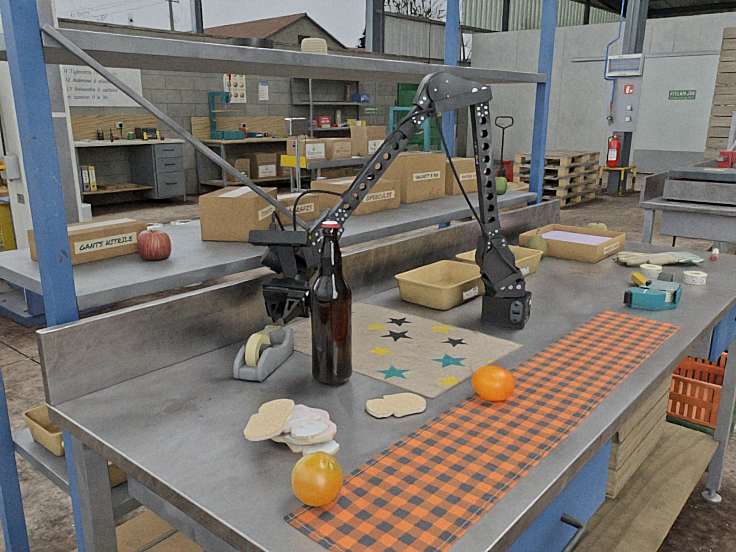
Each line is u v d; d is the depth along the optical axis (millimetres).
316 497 752
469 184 2419
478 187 1378
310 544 716
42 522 2155
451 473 853
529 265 1832
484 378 1043
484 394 1043
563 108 14298
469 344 1315
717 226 3158
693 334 1384
